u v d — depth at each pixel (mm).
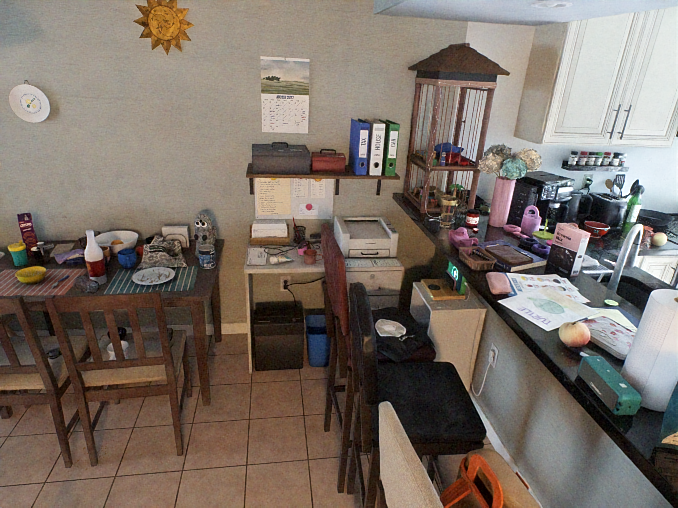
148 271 2340
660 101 2604
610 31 2395
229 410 2477
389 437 898
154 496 1969
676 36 2460
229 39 2425
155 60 2413
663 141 2711
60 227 2700
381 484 1024
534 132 2662
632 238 1683
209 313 3093
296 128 2660
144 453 2180
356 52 2549
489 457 940
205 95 2522
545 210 2807
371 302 2673
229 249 2922
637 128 2652
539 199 2690
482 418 2443
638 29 2410
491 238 2199
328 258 1766
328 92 2615
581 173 3083
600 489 1578
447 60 2212
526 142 2928
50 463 2101
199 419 2404
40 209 2640
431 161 2416
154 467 2109
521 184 2725
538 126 2621
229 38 2423
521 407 2076
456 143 2759
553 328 1429
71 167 2571
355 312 1332
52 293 2106
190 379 2520
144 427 2333
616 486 1504
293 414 2473
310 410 2509
